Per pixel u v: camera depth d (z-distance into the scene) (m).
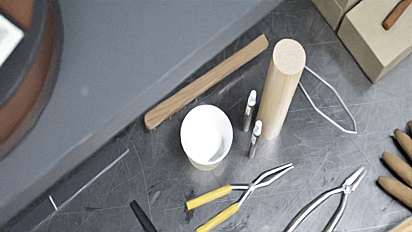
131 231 0.912
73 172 0.941
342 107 1.004
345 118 0.997
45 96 0.418
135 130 0.972
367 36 0.982
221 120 0.942
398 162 0.946
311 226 0.929
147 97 0.438
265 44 1.005
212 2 0.457
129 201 0.929
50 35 0.424
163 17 0.450
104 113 0.420
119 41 0.441
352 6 1.027
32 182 0.404
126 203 0.928
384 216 0.940
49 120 0.416
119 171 0.946
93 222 0.915
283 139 0.979
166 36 0.445
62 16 0.447
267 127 0.933
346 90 1.016
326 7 1.040
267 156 0.967
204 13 0.453
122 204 0.927
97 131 0.420
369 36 0.983
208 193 0.929
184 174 0.949
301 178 0.956
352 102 1.009
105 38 0.442
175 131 0.975
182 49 0.441
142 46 0.441
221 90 1.005
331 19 1.045
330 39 1.051
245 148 0.970
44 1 0.387
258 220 0.928
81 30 0.443
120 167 0.948
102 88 0.427
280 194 0.945
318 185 0.953
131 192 0.934
